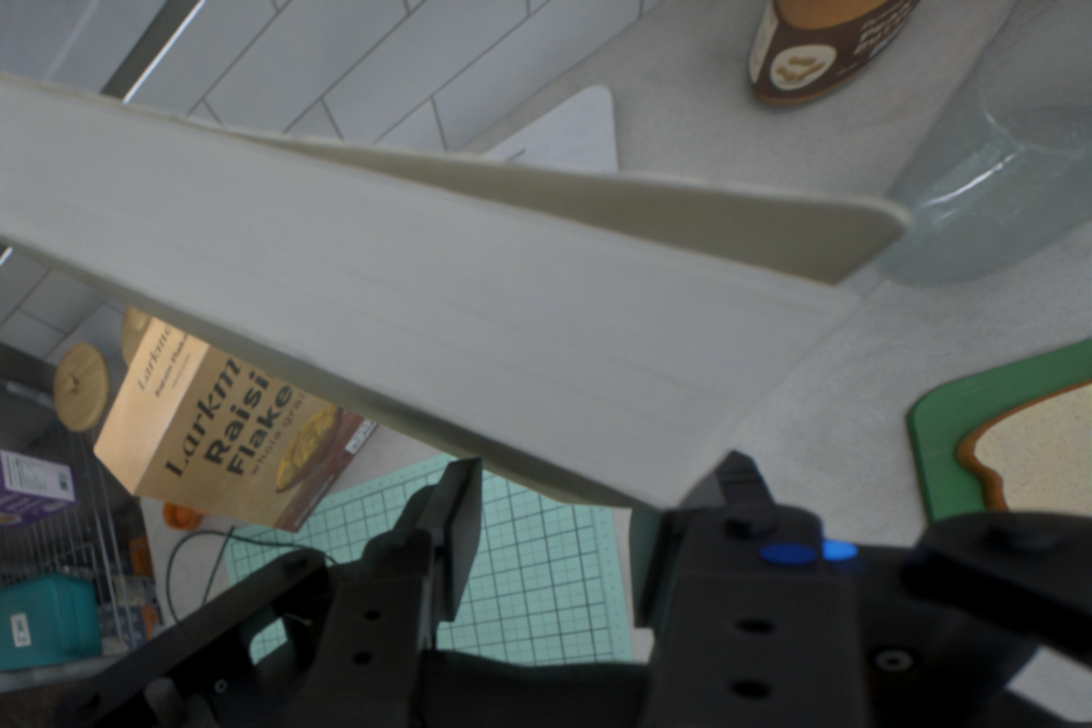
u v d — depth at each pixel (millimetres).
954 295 327
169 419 365
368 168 54
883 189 337
